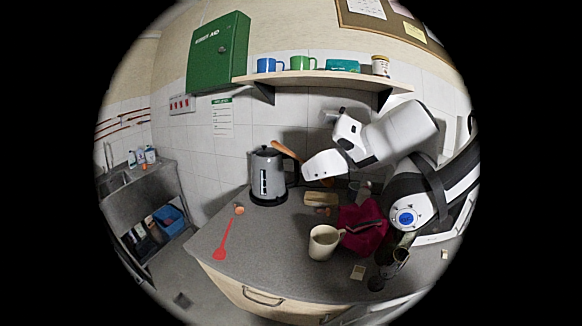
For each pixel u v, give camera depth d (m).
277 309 0.410
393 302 0.224
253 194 0.657
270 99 0.688
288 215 0.582
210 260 0.347
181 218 1.239
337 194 0.671
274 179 0.617
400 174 0.176
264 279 0.314
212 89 0.765
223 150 0.941
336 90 0.639
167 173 1.046
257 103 0.774
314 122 0.720
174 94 0.949
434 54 0.334
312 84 0.607
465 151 0.077
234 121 0.850
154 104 1.088
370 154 0.250
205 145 0.982
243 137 0.865
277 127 0.784
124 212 0.566
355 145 0.259
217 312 0.603
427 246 0.308
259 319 0.622
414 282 0.198
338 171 0.292
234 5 0.577
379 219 0.450
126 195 0.615
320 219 0.557
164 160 1.145
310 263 0.368
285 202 0.667
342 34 0.525
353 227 0.489
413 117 0.168
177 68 0.866
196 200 1.239
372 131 0.244
